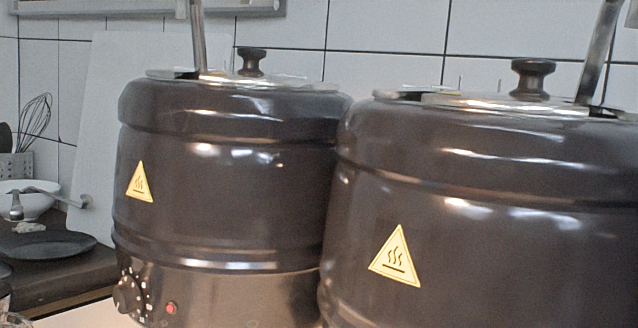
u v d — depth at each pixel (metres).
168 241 0.599
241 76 0.610
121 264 0.667
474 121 0.394
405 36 0.765
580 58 0.633
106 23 1.195
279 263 0.611
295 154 0.602
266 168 0.589
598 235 0.382
